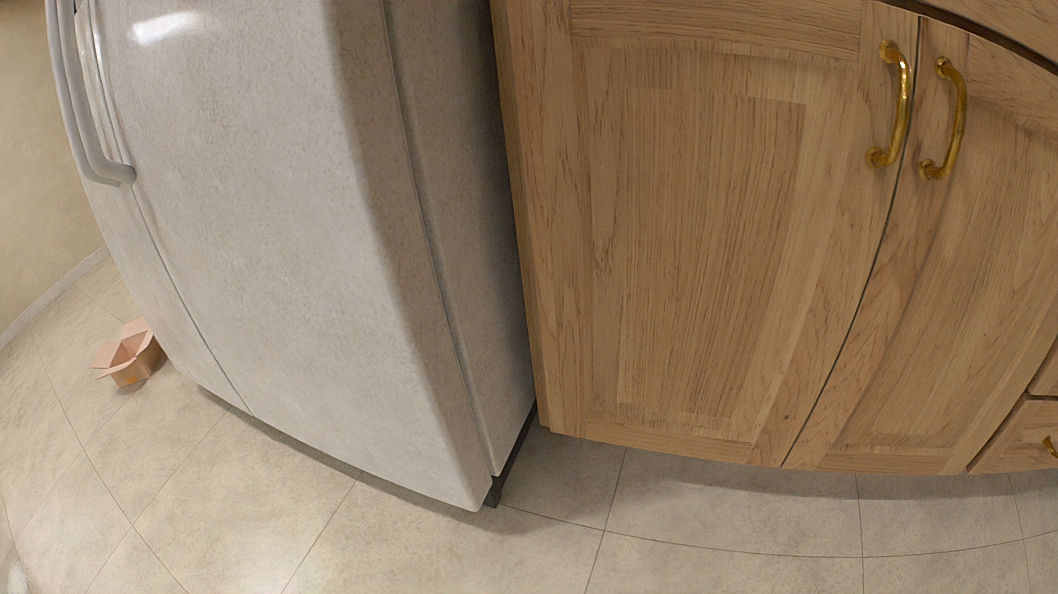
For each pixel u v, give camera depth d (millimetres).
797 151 315
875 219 313
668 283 435
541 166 409
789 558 509
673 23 294
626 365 519
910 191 284
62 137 1455
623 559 567
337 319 390
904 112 221
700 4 277
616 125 364
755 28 271
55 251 1554
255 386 606
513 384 630
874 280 343
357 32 245
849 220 325
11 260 1209
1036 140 188
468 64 390
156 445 757
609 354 522
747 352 447
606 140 377
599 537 605
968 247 278
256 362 544
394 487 706
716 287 418
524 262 507
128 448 736
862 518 524
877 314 359
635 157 373
